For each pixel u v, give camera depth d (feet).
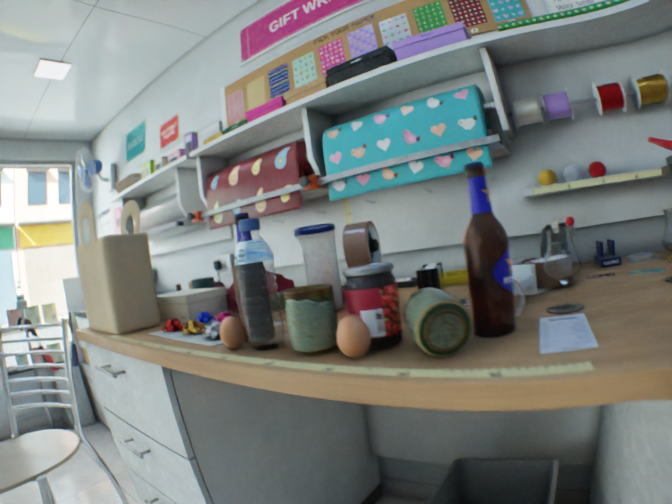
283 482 2.915
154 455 2.593
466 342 1.345
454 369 1.211
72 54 4.692
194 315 3.200
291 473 3.020
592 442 2.692
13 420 3.286
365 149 3.511
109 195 8.039
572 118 2.722
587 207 2.844
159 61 6.024
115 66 5.642
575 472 2.925
